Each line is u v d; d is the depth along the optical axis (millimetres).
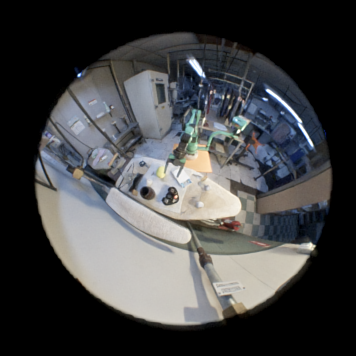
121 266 54
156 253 165
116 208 255
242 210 1211
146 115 1374
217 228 1088
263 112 1345
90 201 192
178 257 178
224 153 1360
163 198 419
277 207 634
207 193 475
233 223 793
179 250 232
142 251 146
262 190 1402
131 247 138
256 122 1965
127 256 94
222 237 563
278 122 1455
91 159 669
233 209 421
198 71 830
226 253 233
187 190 485
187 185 494
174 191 443
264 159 1979
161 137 2071
